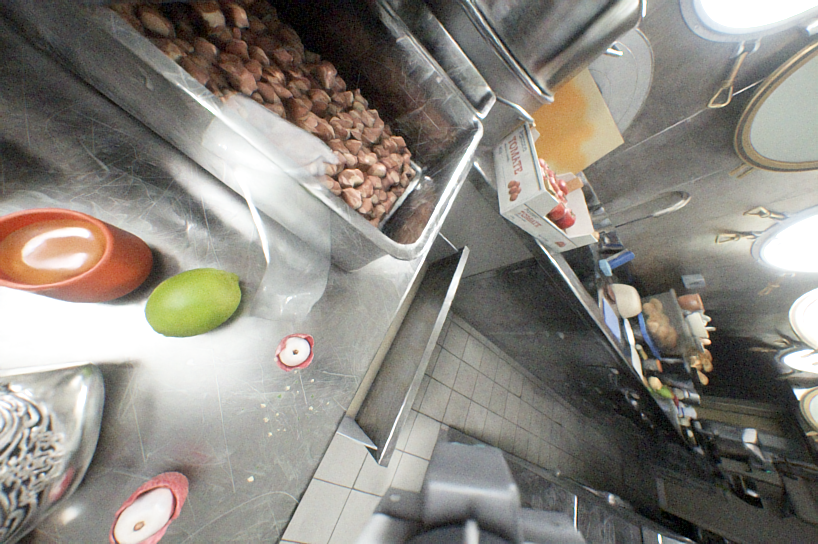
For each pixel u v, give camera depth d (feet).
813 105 1.642
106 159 0.570
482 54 1.301
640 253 3.703
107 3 0.301
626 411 5.220
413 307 1.866
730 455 9.140
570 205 2.538
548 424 6.278
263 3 0.872
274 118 0.728
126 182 0.586
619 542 1.645
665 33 1.853
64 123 0.534
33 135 0.495
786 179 2.177
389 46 0.938
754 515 8.540
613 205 3.308
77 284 0.385
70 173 0.520
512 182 1.864
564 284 2.550
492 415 5.011
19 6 0.410
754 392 5.121
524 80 1.386
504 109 1.653
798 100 1.667
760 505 7.922
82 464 0.376
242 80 0.655
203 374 0.581
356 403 1.446
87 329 0.475
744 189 2.414
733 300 3.542
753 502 8.072
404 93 1.077
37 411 0.339
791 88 1.647
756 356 4.222
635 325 3.862
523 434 5.482
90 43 0.410
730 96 1.878
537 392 6.364
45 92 0.524
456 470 0.224
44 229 0.390
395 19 0.875
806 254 2.749
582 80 2.240
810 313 2.548
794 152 1.868
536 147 2.817
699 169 2.484
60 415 0.357
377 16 0.865
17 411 0.326
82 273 0.408
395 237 0.799
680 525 12.263
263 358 0.678
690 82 2.008
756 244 2.747
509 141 2.019
